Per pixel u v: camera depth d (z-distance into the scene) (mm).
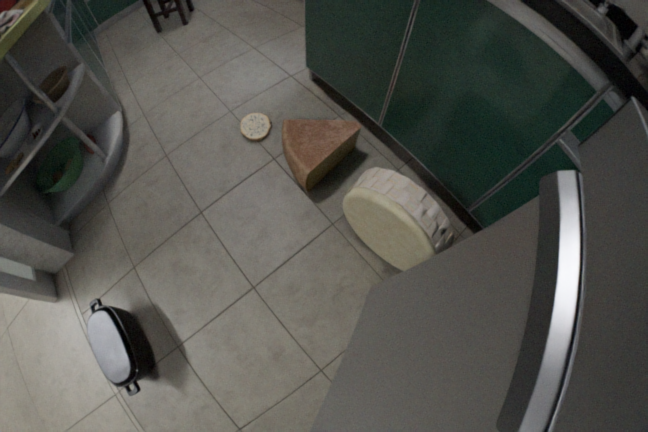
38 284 671
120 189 926
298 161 813
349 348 663
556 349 87
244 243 856
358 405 362
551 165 454
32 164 749
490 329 159
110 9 1335
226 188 926
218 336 749
